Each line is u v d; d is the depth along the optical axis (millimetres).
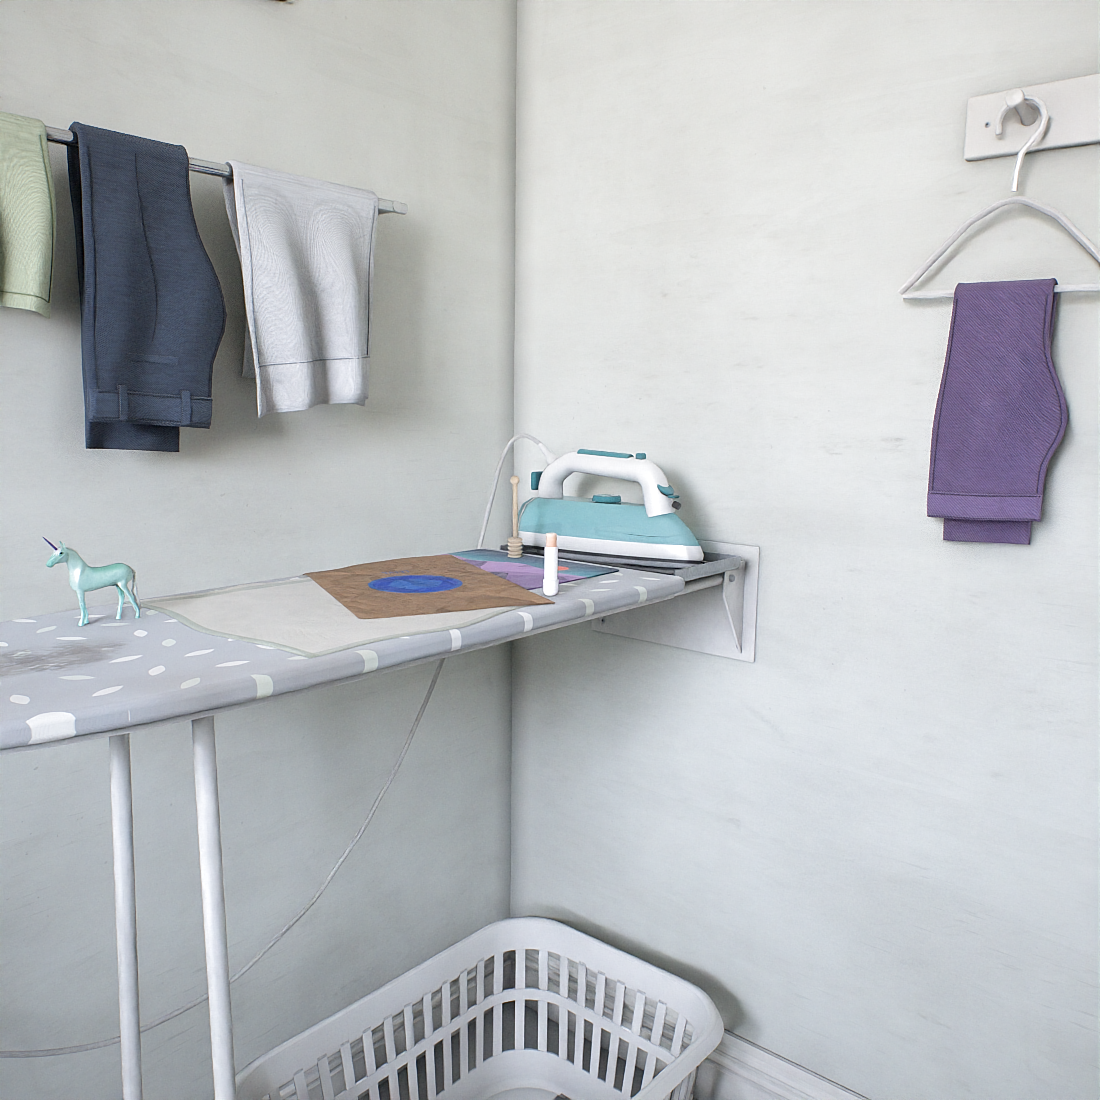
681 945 1543
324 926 1456
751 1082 1468
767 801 1414
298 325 1186
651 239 1443
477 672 1655
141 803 1209
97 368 1021
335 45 1309
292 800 1386
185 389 1099
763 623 1388
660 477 1300
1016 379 1081
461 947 1498
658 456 1475
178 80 1149
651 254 1445
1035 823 1175
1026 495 1088
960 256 1164
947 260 1174
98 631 870
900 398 1228
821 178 1265
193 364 1102
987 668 1193
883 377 1239
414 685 1546
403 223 1430
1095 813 1131
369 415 1420
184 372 1096
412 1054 1420
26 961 1121
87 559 1126
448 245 1503
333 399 1262
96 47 1074
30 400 1060
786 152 1292
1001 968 1220
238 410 1255
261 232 1154
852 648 1304
